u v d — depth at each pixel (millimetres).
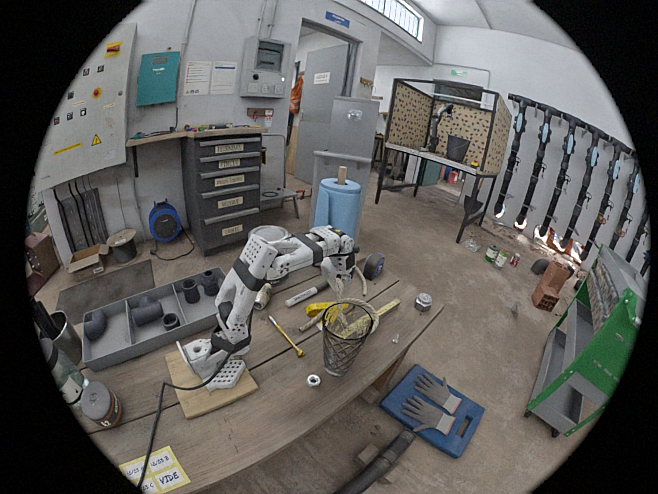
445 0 1760
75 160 729
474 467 514
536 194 2640
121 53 621
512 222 3058
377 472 480
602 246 706
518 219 2787
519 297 1536
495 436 621
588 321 805
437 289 1546
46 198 706
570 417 516
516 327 1235
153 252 1411
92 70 528
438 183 4997
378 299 617
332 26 1740
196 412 274
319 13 1561
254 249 326
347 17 1761
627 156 1201
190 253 1528
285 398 350
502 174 2977
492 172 2162
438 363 1008
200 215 1330
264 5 1189
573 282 1855
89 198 1037
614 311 367
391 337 505
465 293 1533
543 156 2236
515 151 2540
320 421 321
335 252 421
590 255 2087
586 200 1999
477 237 2502
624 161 1270
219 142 1179
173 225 1497
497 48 2169
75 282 936
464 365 993
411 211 2905
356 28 1915
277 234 594
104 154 892
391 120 2439
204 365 312
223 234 1511
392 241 2095
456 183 5566
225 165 1307
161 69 981
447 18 2285
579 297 871
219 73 1381
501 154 2219
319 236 425
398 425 727
